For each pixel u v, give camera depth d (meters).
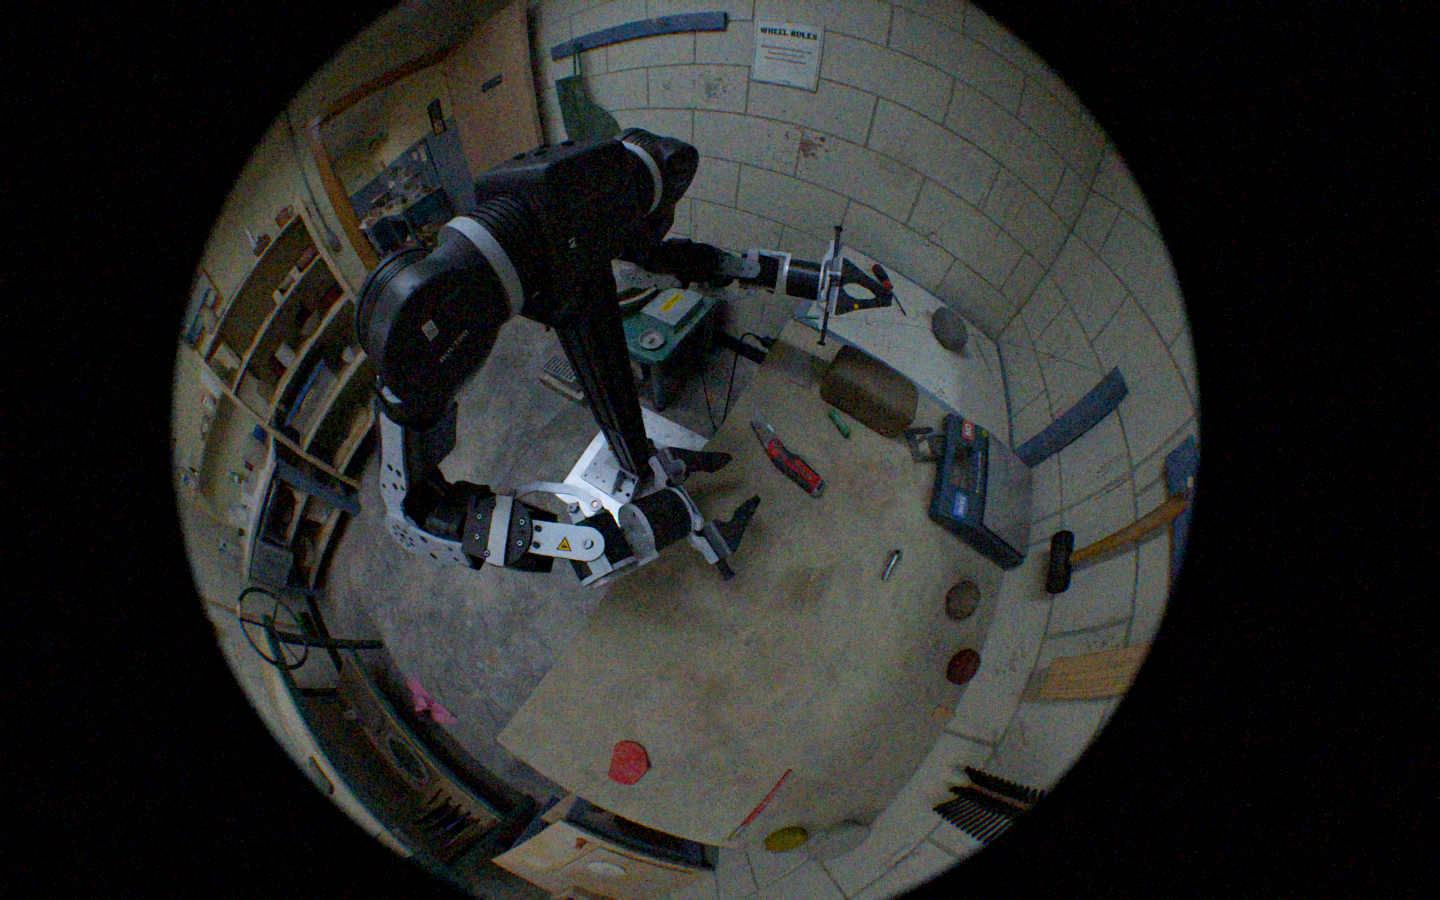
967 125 0.239
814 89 0.434
